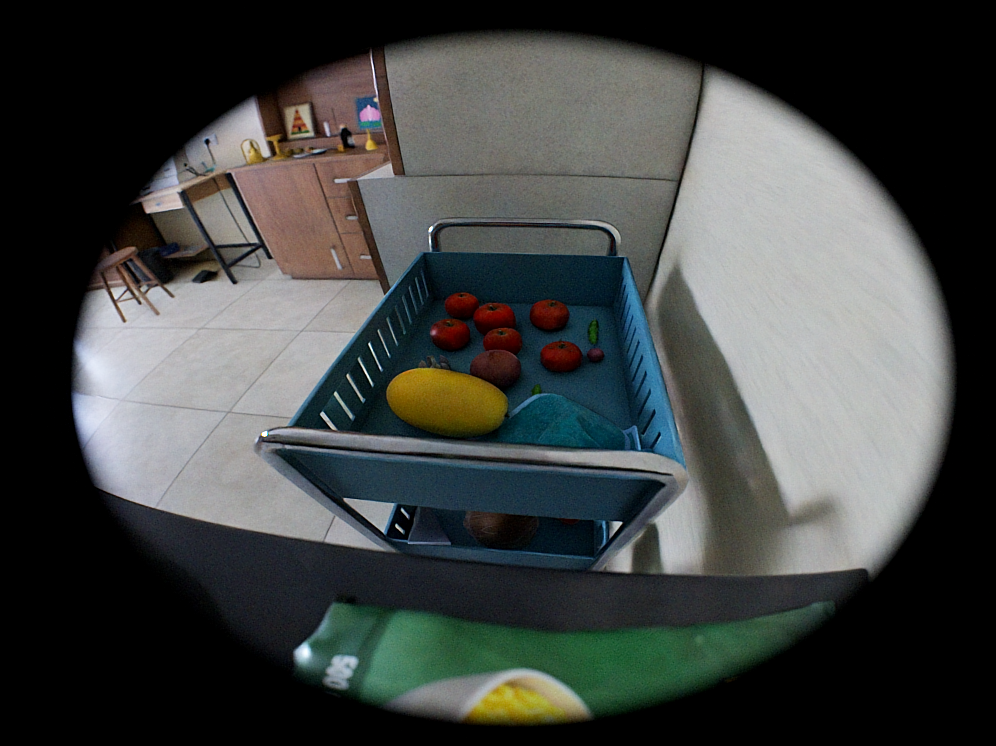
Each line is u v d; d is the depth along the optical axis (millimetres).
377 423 418
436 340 499
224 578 154
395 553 169
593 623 143
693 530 387
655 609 146
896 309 161
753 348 307
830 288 213
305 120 1664
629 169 503
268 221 1780
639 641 117
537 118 457
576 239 605
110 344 1700
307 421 311
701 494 382
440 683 96
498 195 555
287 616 142
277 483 1081
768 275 287
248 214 2148
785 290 263
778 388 267
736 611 142
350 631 117
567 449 205
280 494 1052
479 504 321
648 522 266
